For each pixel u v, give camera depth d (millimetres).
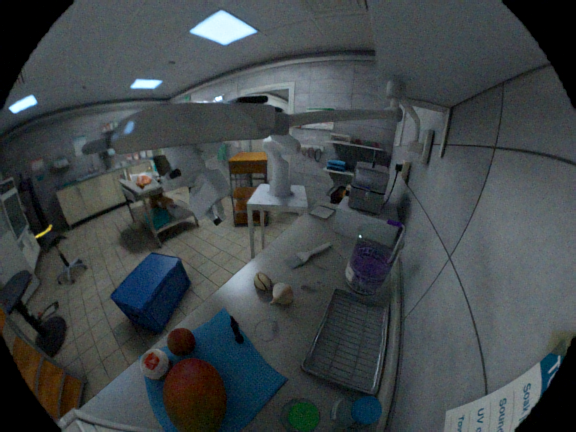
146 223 1922
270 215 2833
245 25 1049
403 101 267
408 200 630
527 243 70
